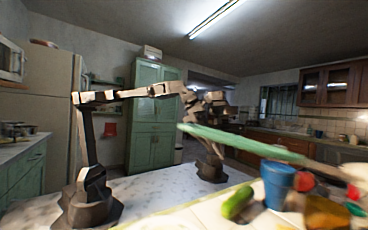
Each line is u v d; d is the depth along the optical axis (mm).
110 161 2439
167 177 836
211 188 758
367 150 1676
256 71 3398
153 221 307
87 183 468
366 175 89
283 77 3148
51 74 1224
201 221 343
